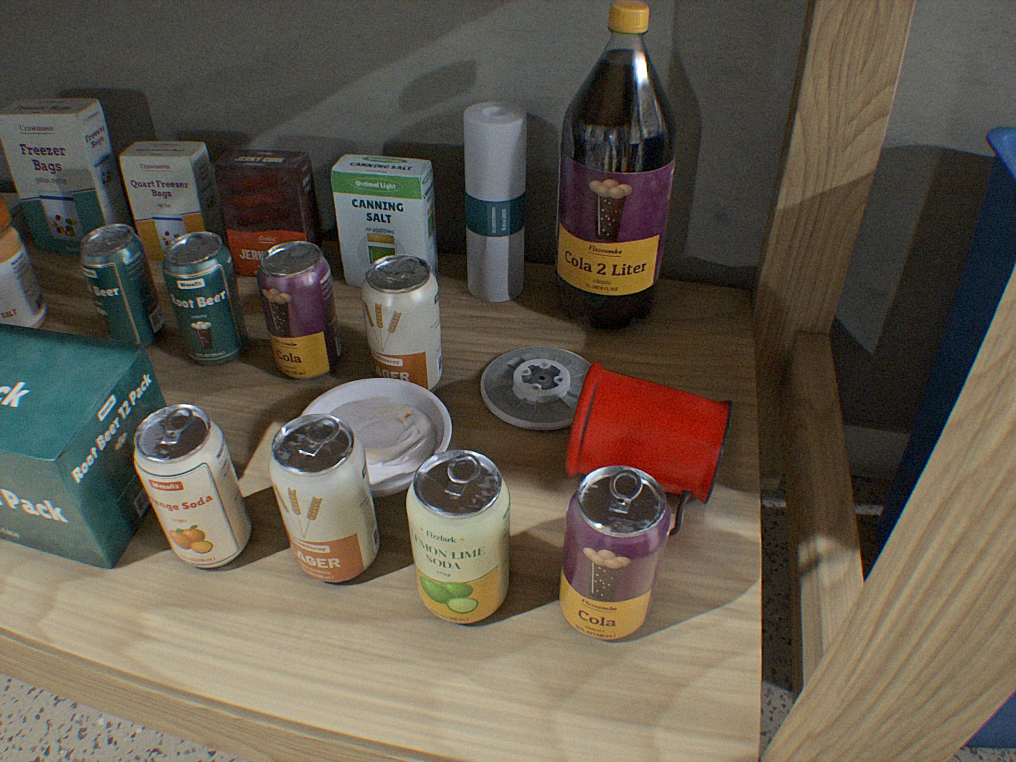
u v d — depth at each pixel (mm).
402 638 548
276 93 856
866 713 359
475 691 518
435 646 544
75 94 898
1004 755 721
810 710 394
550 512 636
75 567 581
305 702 507
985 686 330
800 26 701
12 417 531
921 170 764
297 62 827
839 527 645
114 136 930
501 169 749
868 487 1020
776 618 872
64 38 847
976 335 686
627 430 600
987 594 287
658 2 717
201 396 734
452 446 690
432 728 497
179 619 552
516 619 561
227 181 807
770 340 867
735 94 760
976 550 273
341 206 806
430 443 657
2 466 519
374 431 666
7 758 708
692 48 739
